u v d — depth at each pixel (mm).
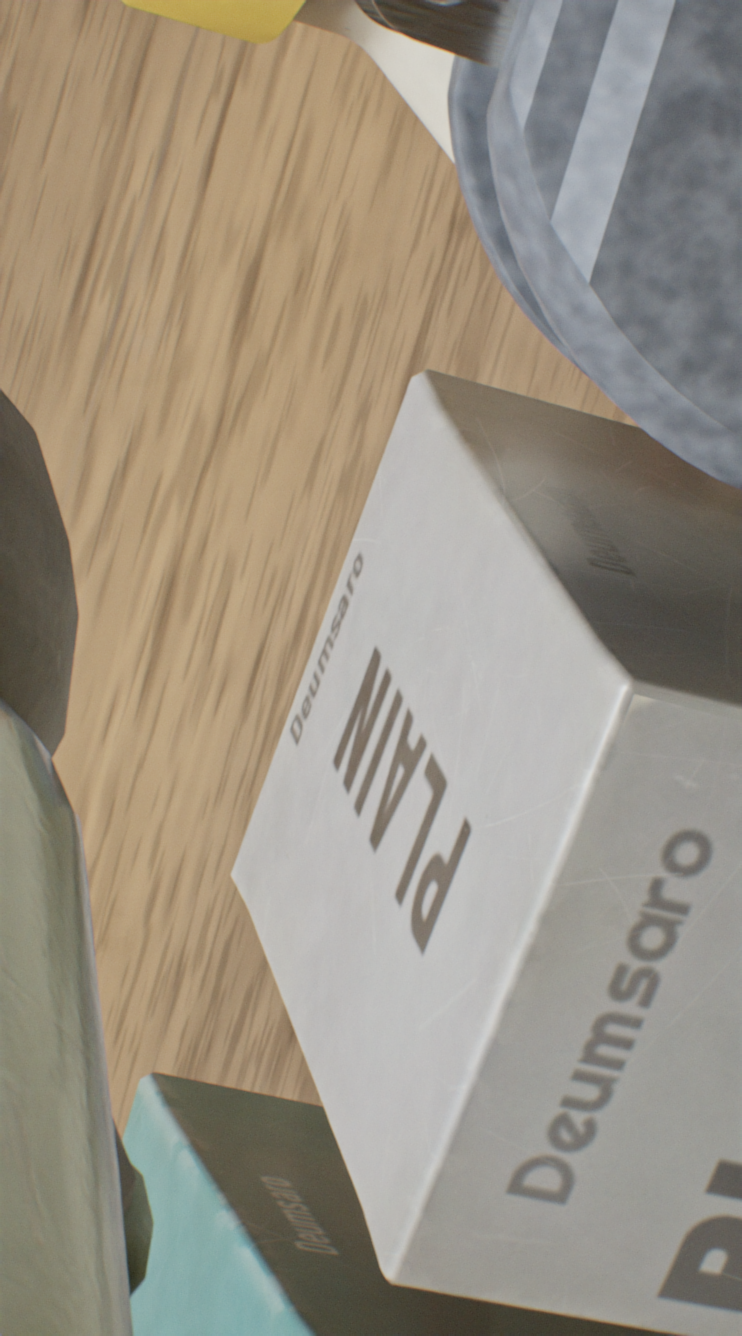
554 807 273
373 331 404
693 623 286
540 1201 283
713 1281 289
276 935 329
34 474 81
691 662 276
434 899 292
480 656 296
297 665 409
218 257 397
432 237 404
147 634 403
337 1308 306
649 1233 286
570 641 278
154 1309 338
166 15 317
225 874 411
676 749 269
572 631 278
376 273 403
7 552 78
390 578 323
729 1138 284
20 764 74
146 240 394
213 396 400
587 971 275
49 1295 66
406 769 306
